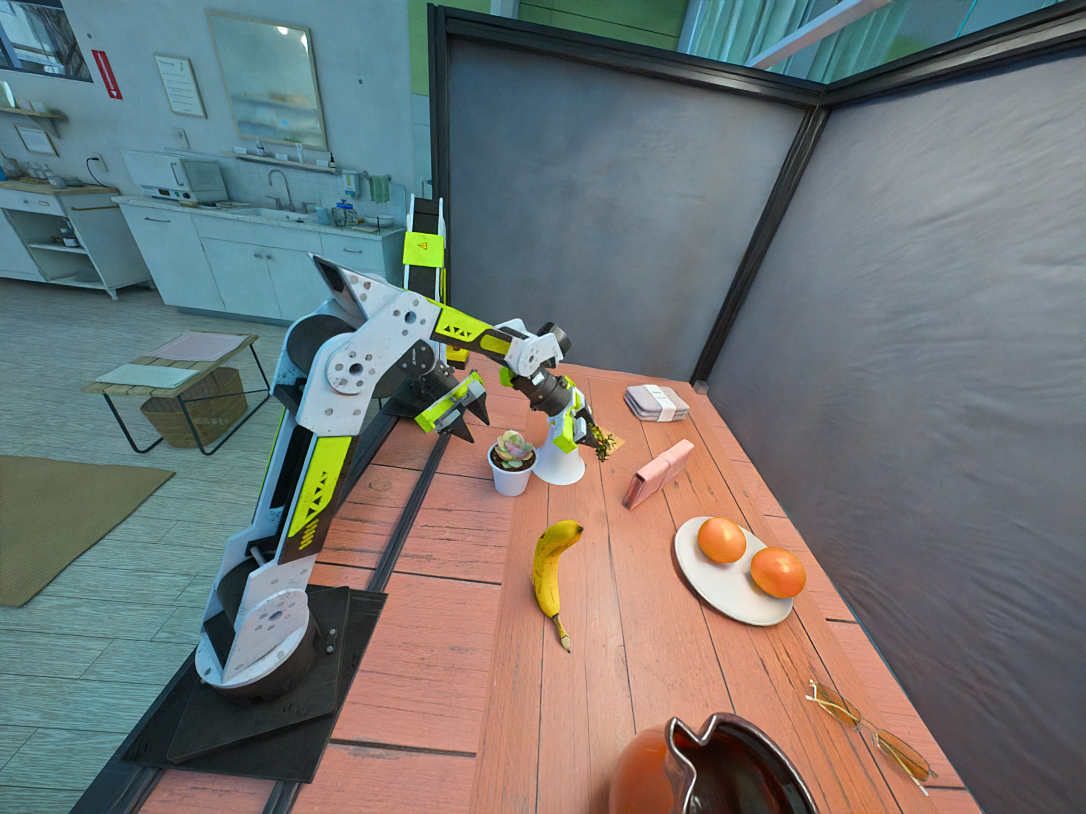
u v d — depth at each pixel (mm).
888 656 524
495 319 1150
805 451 739
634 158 891
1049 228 412
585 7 2146
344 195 2721
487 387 1021
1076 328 380
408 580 524
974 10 626
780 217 915
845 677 498
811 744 426
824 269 757
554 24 2188
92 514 1313
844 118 754
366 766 357
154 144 2523
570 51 752
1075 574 357
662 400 1000
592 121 851
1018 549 403
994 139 477
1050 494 385
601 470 793
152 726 338
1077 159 396
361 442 758
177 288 2611
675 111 835
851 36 892
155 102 2387
